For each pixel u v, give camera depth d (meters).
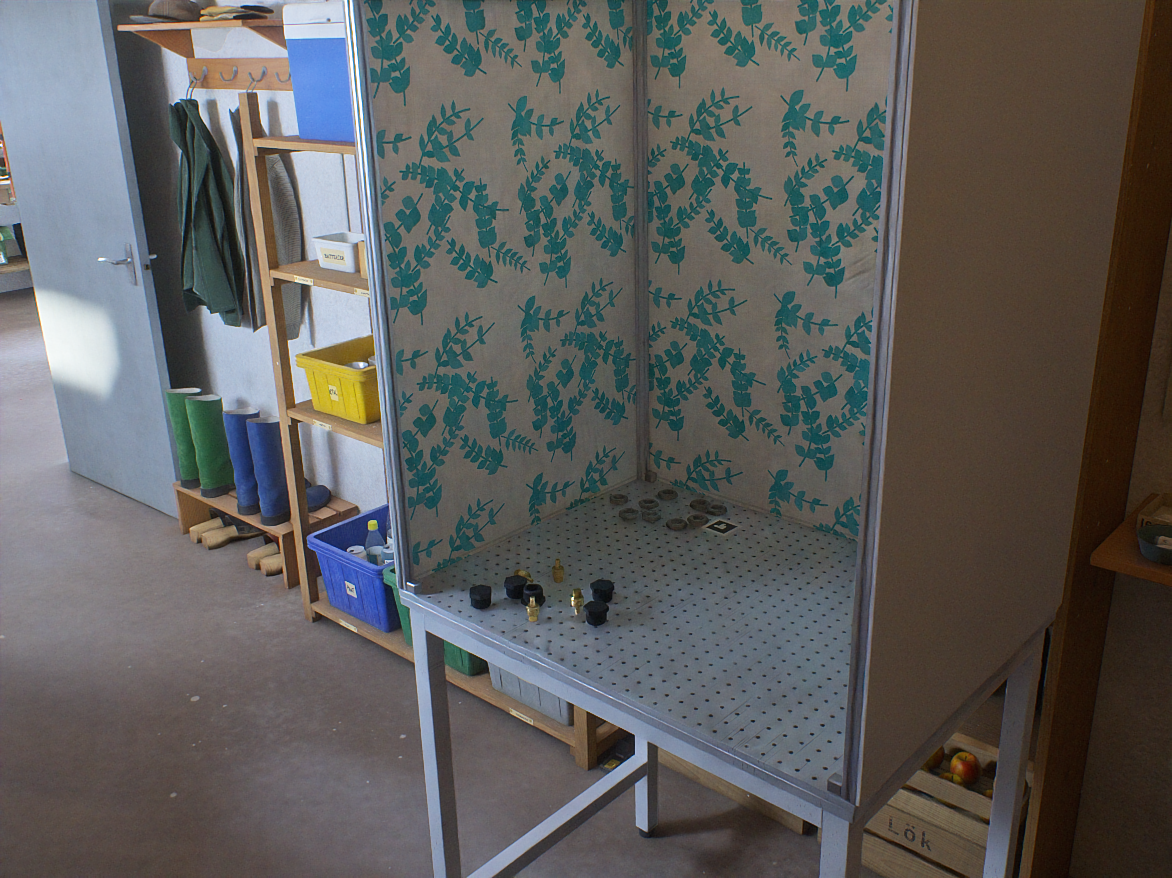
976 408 1.316
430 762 1.964
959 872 2.363
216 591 3.746
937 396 1.224
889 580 1.234
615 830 2.581
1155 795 2.230
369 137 1.603
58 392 4.672
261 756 2.878
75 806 2.705
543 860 2.493
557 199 1.941
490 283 1.865
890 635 1.270
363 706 3.082
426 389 1.809
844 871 1.370
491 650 1.746
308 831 2.601
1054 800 2.174
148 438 4.269
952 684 1.461
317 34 2.811
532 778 2.768
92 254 4.139
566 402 2.076
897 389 1.144
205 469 3.941
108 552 4.052
